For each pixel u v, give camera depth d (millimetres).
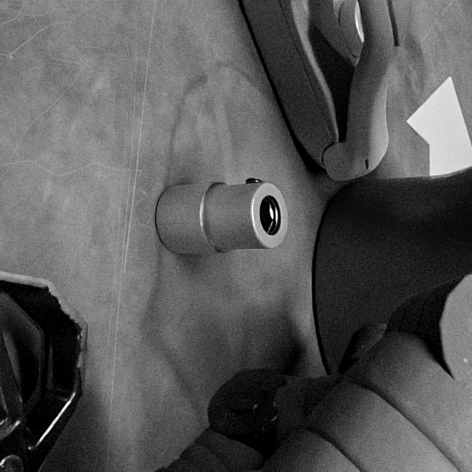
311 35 268
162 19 237
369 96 262
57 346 153
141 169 214
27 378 168
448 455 61
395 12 248
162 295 210
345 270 266
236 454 96
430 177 286
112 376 189
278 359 248
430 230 251
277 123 280
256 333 241
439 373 65
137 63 223
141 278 205
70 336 153
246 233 191
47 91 192
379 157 278
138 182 212
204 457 96
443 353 65
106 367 188
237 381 108
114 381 189
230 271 237
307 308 269
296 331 260
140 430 192
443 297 68
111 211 201
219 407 104
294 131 283
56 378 151
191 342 215
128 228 205
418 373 65
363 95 261
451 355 65
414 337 69
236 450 97
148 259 208
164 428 199
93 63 208
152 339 203
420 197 269
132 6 227
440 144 413
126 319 197
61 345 153
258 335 242
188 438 206
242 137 259
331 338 265
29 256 176
